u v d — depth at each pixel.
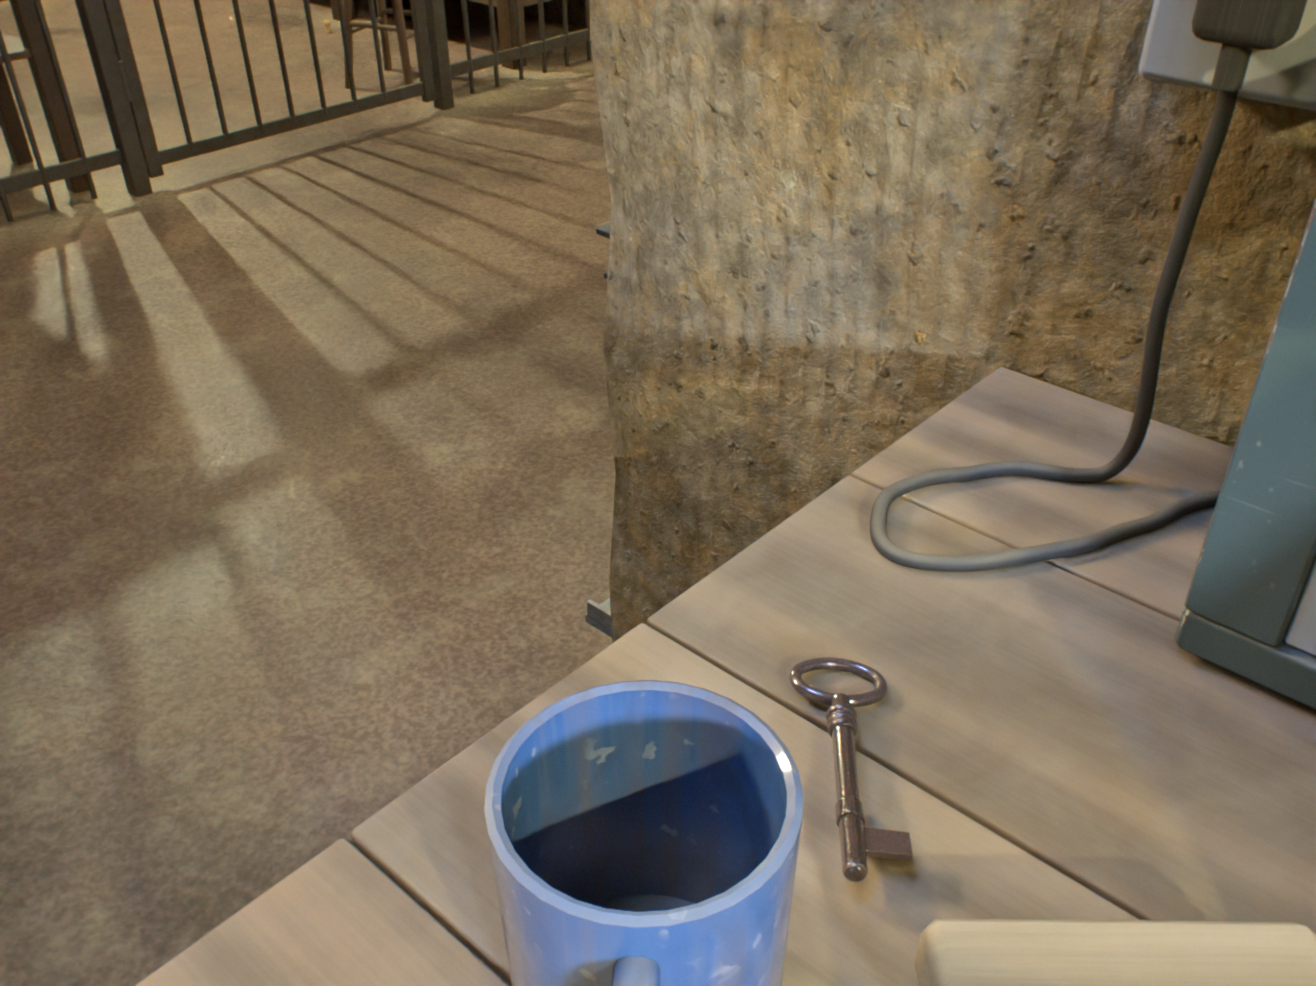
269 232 3.138
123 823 1.536
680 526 0.951
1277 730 0.446
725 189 0.769
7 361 2.555
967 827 0.409
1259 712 0.454
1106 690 0.463
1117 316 0.629
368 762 1.618
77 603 1.896
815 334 0.772
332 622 1.855
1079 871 0.394
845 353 0.762
